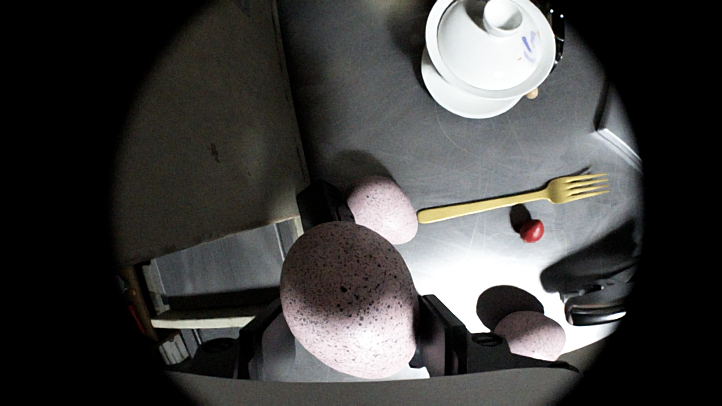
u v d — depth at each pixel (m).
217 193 0.119
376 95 0.247
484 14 0.142
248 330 0.071
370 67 0.245
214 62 0.129
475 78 0.171
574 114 0.222
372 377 0.093
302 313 0.082
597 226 0.228
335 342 0.080
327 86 0.253
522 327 0.206
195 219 0.102
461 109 0.223
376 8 0.238
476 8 0.157
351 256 0.087
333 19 0.245
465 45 0.163
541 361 0.061
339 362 0.085
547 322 0.206
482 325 0.254
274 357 0.081
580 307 0.196
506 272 0.246
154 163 0.085
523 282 0.244
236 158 0.139
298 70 0.255
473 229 0.246
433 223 0.251
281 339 0.090
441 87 0.228
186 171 0.101
